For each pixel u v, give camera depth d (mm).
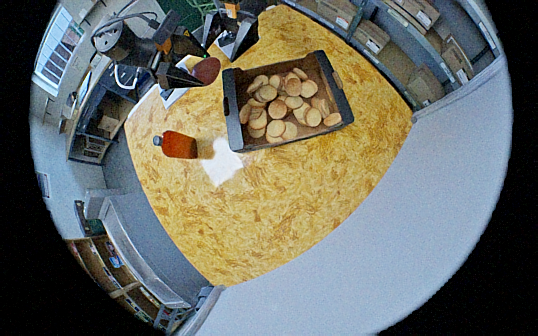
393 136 483
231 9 247
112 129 1266
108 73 799
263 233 412
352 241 276
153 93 633
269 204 448
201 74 269
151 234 497
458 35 283
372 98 542
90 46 650
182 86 257
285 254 376
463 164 106
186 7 1491
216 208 449
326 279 190
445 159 183
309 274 244
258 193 463
